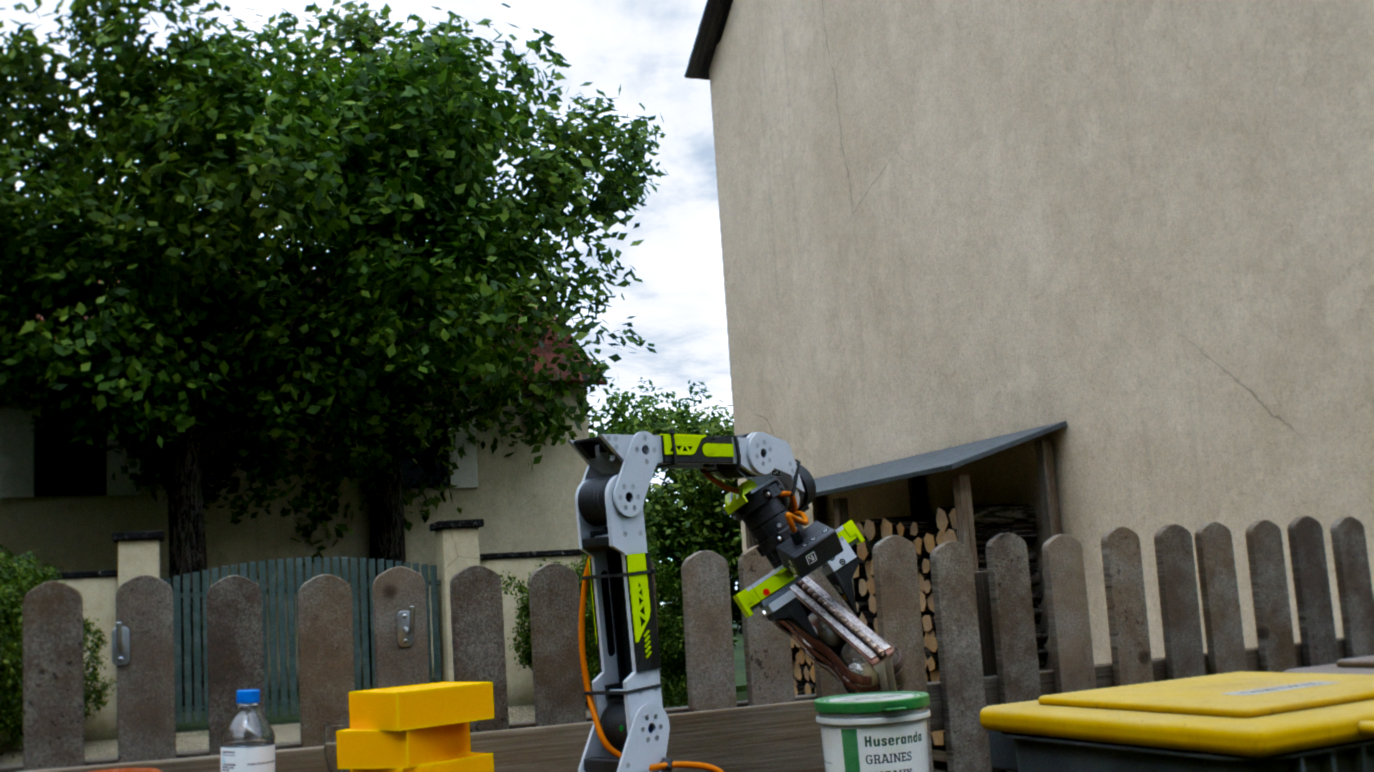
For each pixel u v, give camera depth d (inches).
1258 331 237.48
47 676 66.11
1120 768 64.22
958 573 85.73
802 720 75.49
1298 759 56.50
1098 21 277.92
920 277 344.93
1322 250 223.77
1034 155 299.24
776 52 424.53
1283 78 231.26
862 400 373.84
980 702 84.77
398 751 55.35
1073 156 286.29
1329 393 222.60
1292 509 230.21
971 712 84.43
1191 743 58.61
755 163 440.03
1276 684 68.04
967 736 84.05
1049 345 294.70
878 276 365.15
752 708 74.55
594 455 62.13
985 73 316.81
